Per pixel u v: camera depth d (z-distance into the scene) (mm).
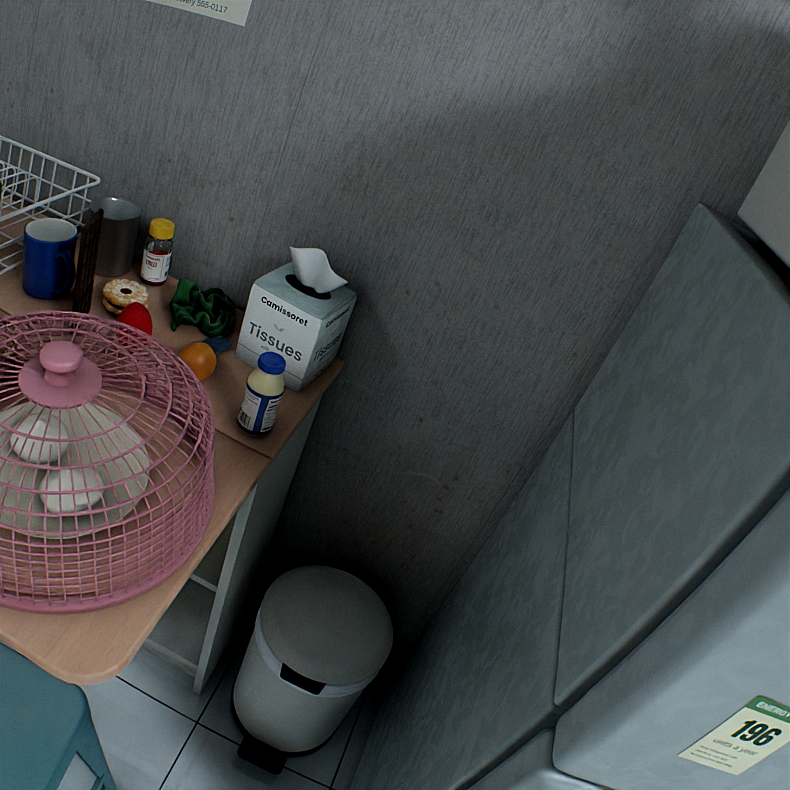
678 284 656
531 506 865
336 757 1173
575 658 479
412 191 833
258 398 724
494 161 785
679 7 625
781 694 324
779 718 334
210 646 1057
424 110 774
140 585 535
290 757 1138
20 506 542
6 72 883
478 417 980
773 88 637
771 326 404
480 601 884
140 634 507
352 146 822
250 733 1120
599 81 699
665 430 523
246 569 1059
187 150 883
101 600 506
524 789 443
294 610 1000
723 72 648
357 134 812
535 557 729
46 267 774
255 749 1084
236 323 941
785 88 632
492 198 810
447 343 932
